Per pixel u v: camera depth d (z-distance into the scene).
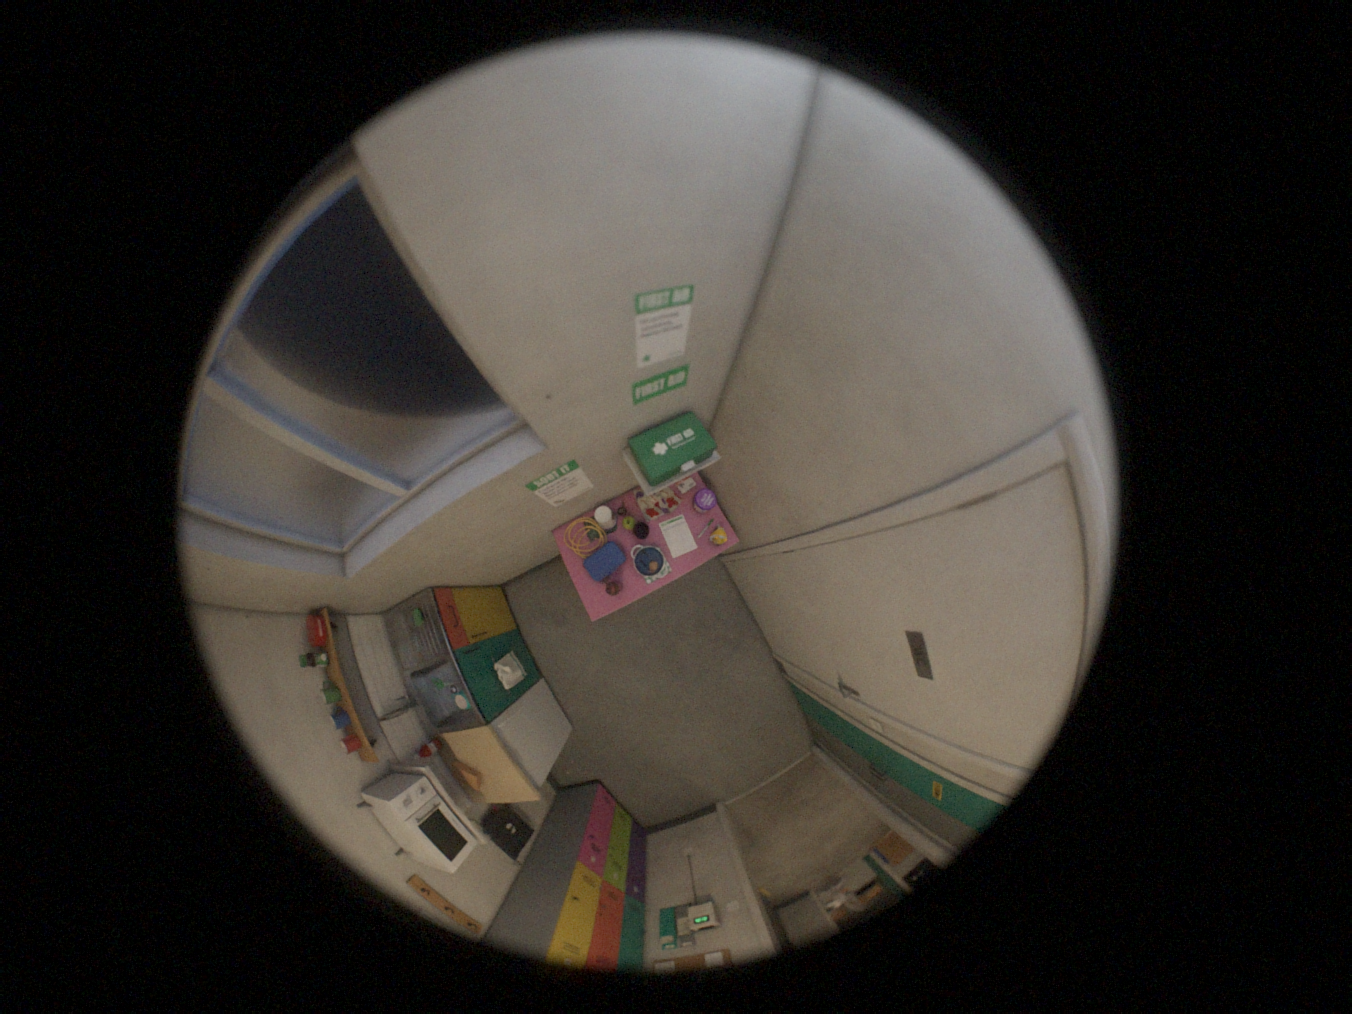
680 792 1.292
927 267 0.120
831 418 0.503
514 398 0.471
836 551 0.681
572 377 0.509
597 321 0.406
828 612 0.829
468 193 0.104
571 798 1.109
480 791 0.641
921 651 0.379
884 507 0.447
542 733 1.163
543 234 0.212
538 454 0.664
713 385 0.821
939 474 0.281
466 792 0.618
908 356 0.251
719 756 1.423
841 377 0.418
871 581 0.558
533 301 0.307
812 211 0.211
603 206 0.203
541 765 0.926
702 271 0.379
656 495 1.343
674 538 1.303
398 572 0.752
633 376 0.604
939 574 0.322
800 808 1.070
